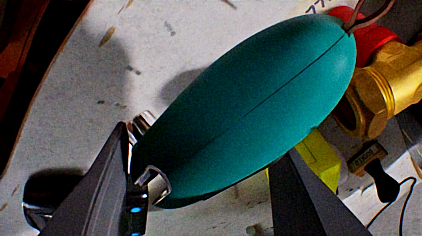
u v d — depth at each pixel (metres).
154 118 0.125
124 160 0.107
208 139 0.077
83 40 0.132
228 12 0.143
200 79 0.081
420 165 0.294
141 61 0.149
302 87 0.060
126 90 0.159
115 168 0.096
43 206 0.171
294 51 0.059
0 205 0.201
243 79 0.066
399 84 0.106
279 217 0.106
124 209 0.108
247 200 0.297
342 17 0.146
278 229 0.107
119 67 0.148
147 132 0.106
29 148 0.168
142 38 0.140
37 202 0.169
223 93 0.070
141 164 0.102
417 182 0.508
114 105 0.164
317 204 0.080
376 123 0.106
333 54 0.057
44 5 0.544
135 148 0.113
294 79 0.060
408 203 0.529
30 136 0.162
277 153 0.076
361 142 0.278
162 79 0.161
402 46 0.116
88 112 0.163
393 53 0.115
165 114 0.095
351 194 0.375
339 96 0.064
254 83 0.064
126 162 0.111
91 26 0.129
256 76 0.063
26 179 0.187
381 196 0.249
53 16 0.757
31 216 0.176
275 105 0.063
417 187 0.530
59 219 0.069
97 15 0.126
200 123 0.077
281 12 0.151
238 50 0.071
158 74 0.157
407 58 0.110
